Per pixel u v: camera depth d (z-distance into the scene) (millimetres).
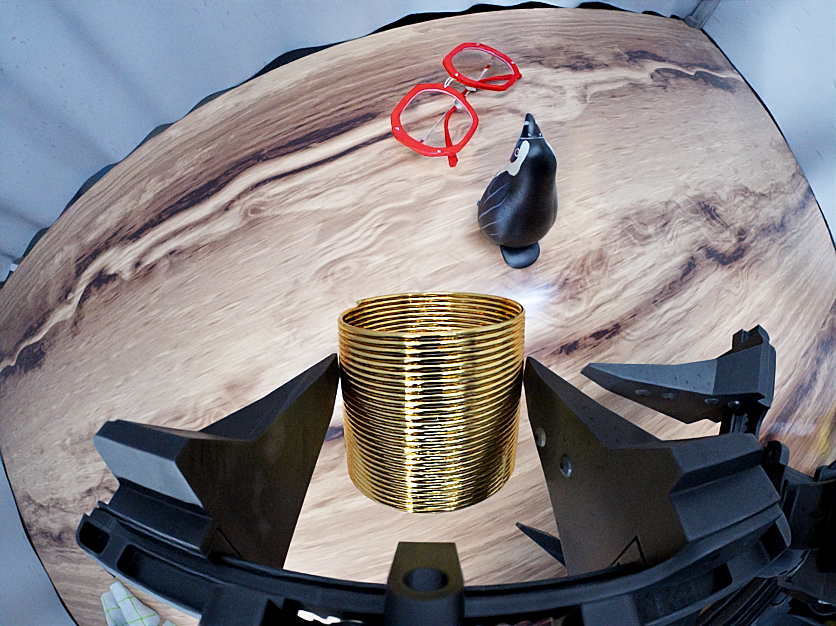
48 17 69
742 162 267
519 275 243
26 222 226
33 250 252
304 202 252
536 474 221
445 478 103
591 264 244
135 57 172
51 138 177
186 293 241
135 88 204
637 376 117
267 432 78
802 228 257
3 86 78
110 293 242
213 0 171
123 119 228
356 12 249
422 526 216
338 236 247
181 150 263
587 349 235
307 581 53
